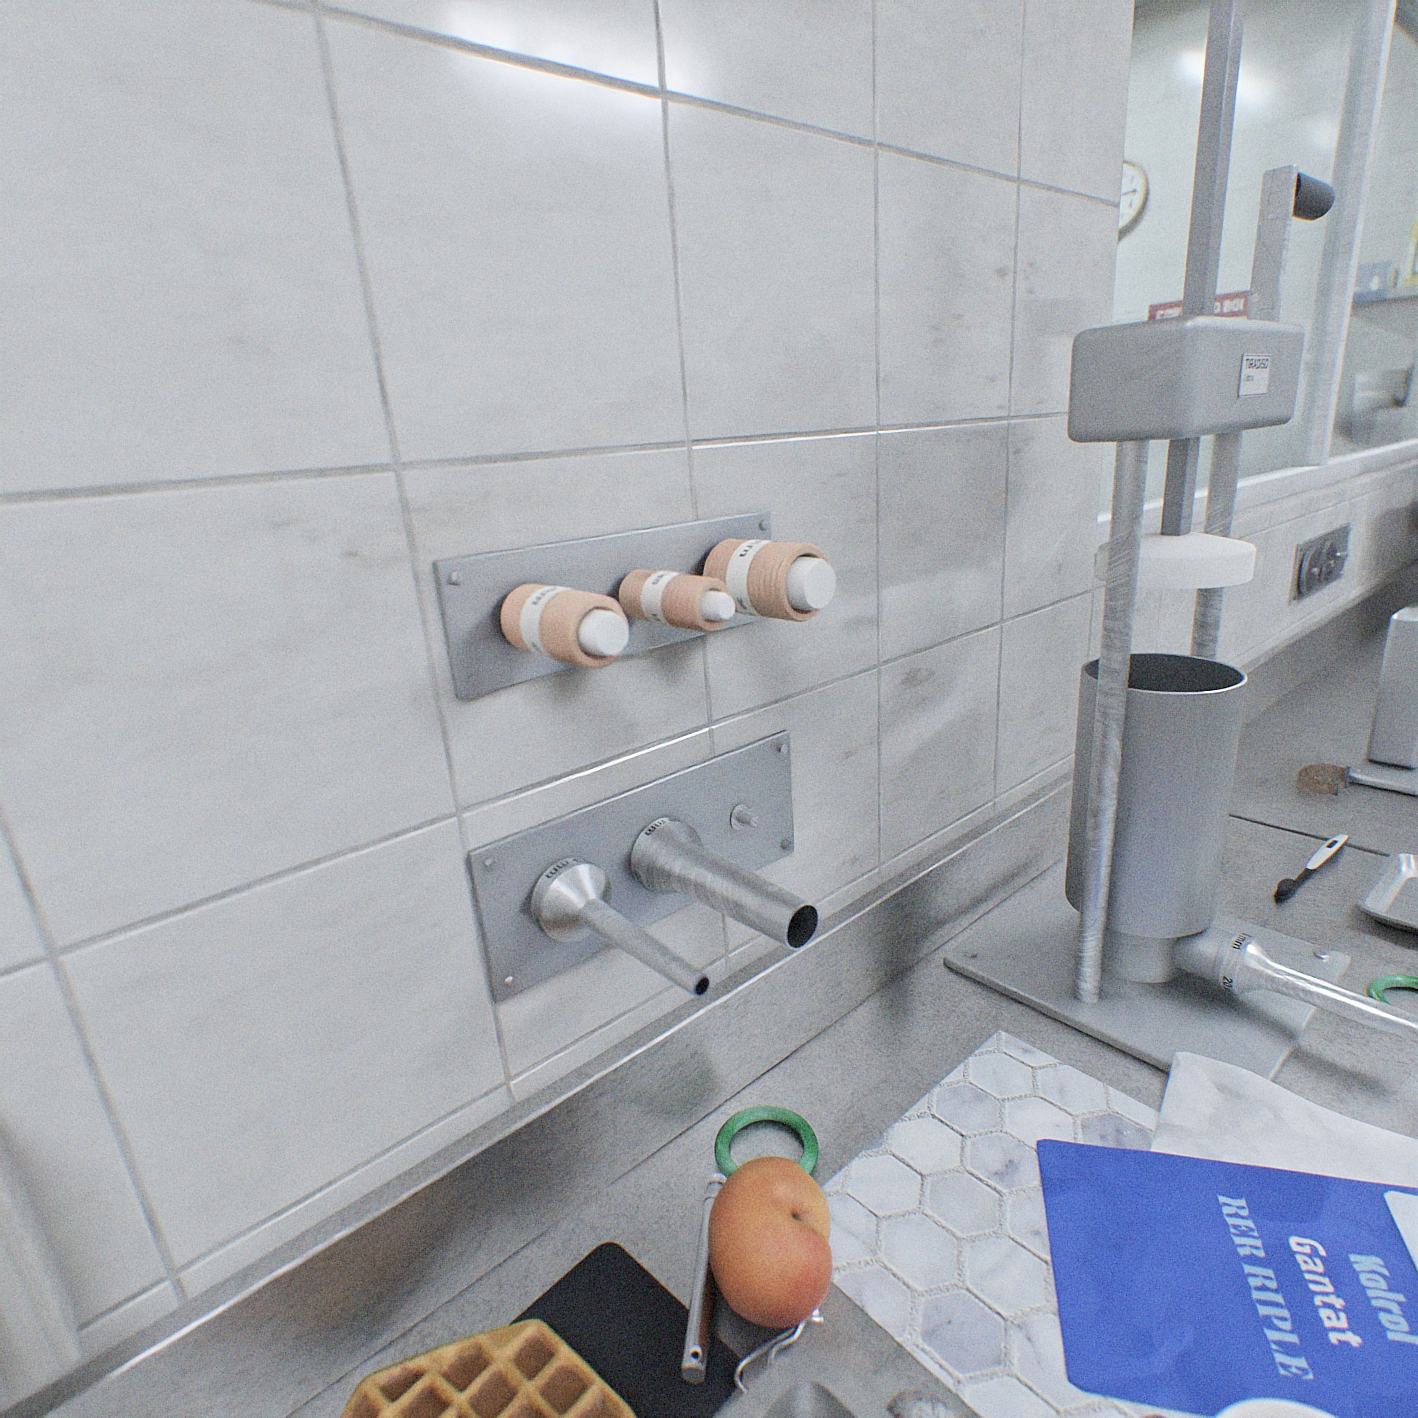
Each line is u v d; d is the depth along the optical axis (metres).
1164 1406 0.458
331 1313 0.491
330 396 0.412
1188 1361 0.479
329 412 0.414
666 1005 0.652
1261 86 3.216
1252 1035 0.708
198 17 0.350
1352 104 1.422
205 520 0.388
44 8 0.320
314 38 0.379
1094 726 0.693
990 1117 0.659
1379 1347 0.478
